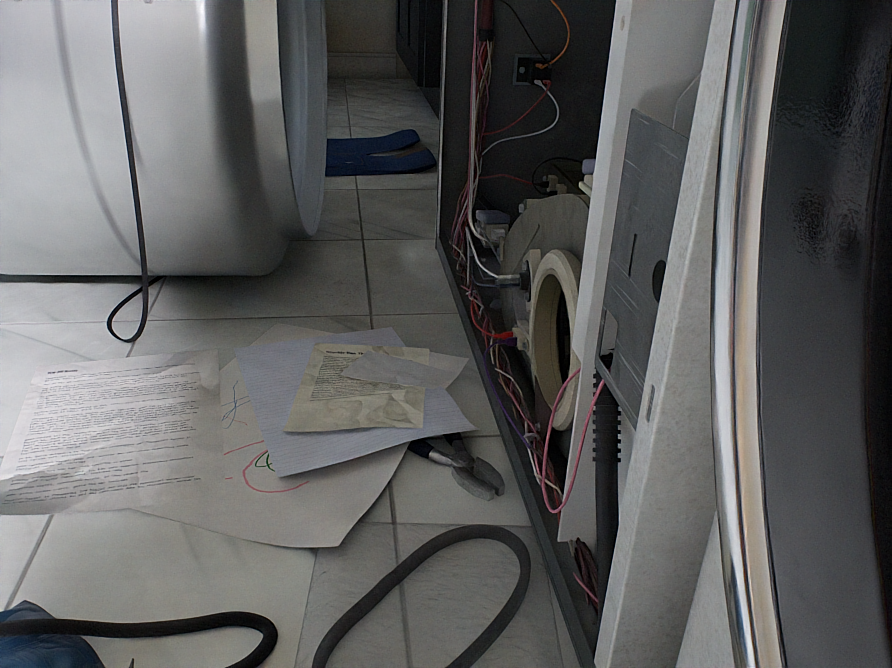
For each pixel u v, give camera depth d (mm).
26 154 837
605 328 511
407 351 981
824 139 160
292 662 558
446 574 640
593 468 565
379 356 966
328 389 890
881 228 150
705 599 353
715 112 314
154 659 557
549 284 726
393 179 1688
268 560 649
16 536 665
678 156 385
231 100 830
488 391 828
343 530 659
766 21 173
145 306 921
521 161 1182
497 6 1074
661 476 400
